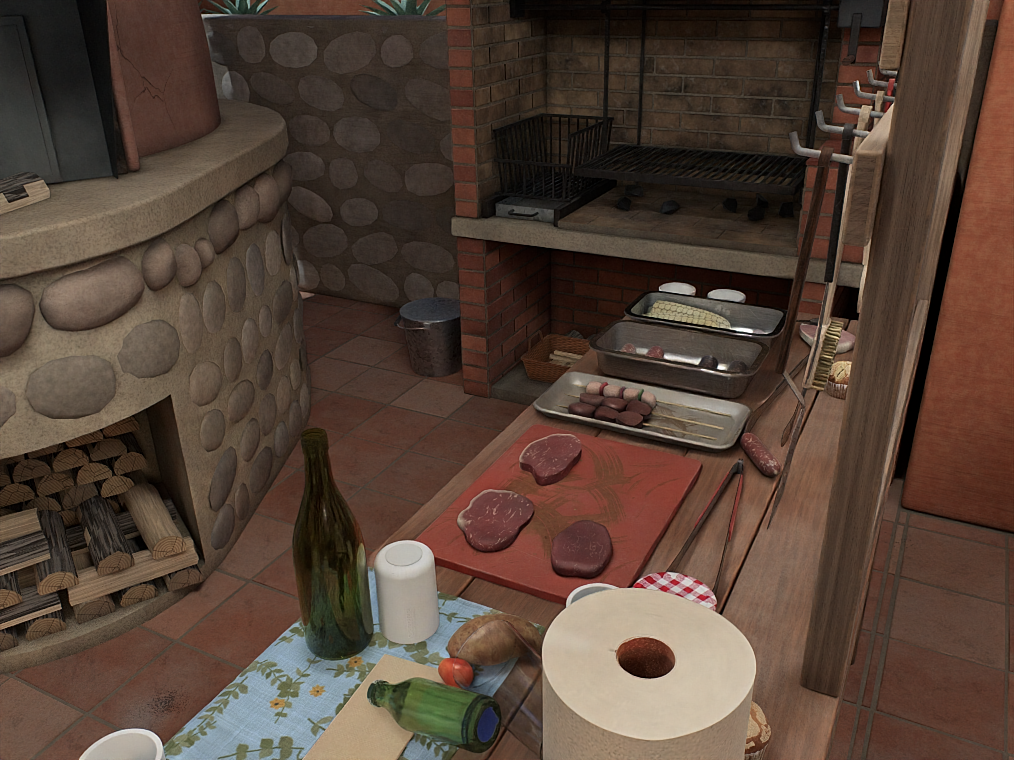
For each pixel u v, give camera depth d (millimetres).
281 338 3083
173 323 2298
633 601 792
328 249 4614
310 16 4311
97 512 2480
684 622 767
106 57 2004
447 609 1096
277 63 4310
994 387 2539
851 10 2674
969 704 2082
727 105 3286
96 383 2099
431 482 3024
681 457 1398
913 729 2017
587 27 3414
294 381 3216
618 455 1408
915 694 2113
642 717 671
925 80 688
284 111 4405
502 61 3229
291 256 3231
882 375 794
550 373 3558
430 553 1035
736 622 1068
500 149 3329
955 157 1680
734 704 678
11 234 1850
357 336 4242
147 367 2217
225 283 2608
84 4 2074
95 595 2323
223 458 2610
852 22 2633
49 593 2273
